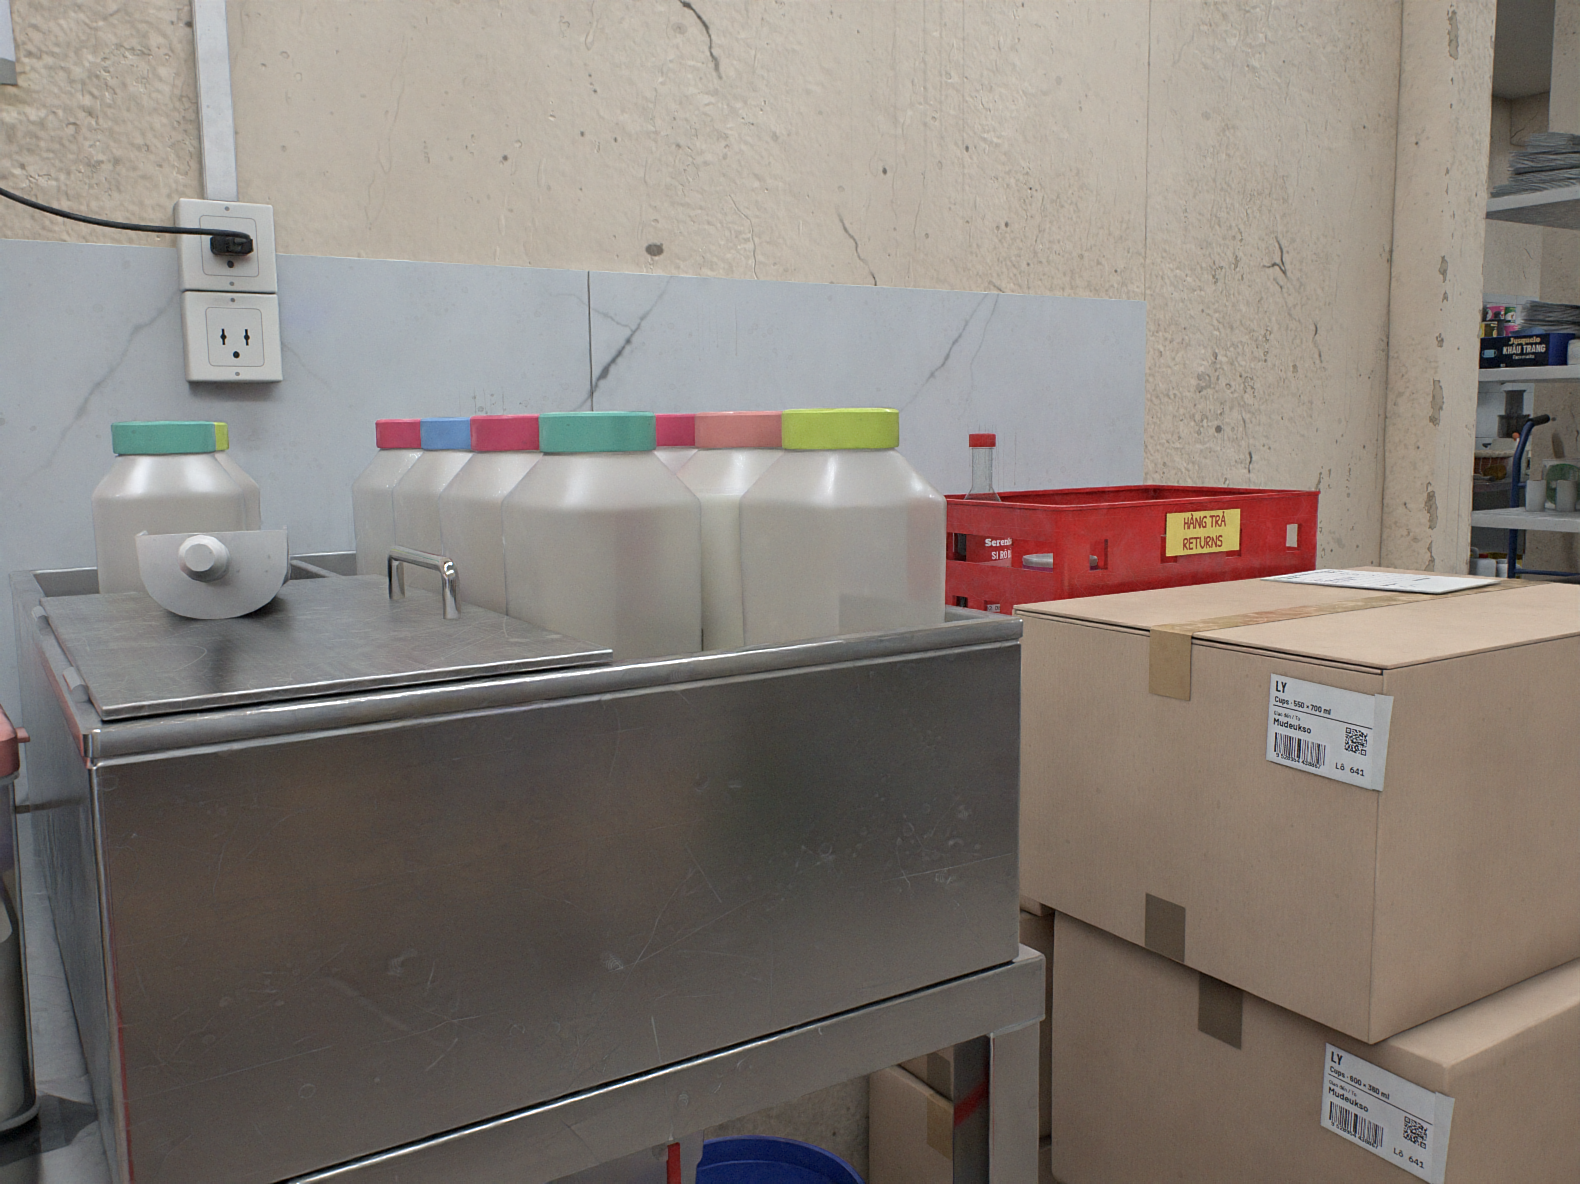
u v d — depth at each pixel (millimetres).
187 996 540
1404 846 1054
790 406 1641
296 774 555
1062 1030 1383
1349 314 2222
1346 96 2164
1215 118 2004
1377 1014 1057
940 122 1728
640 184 1510
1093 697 1290
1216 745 1166
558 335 1470
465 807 597
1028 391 1849
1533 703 1137
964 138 1752
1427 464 2237
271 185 1300
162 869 531
